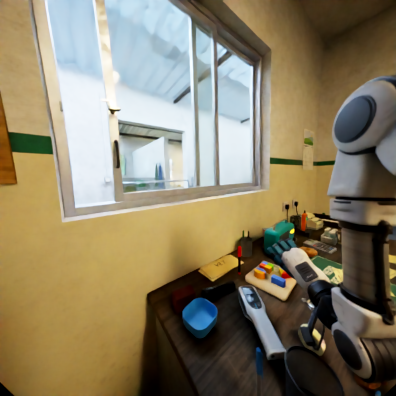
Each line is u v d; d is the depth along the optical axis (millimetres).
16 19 402
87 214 559
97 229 523
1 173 389
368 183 234
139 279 620
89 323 529
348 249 273
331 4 1337
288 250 439
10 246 414
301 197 1615
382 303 249
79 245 496
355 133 231
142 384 659
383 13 1411
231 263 823
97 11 558
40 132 432
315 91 1668
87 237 507
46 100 456
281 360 406
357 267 262
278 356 380
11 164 397
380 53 1438
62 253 473
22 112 413
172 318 524
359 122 225
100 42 565
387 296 249
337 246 992
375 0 1320
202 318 514
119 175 623
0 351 418
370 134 215
